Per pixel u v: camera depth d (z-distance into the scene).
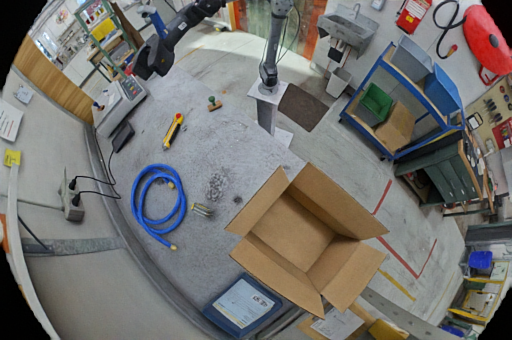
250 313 0.395
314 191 0.336
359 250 0.314
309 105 1.598
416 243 1.173
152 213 0.492
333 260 0.369
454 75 0.501
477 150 0.537
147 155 0.554
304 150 1.463
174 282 0.425
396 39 0.749
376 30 0.824
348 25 0.919
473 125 0.507
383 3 0.553
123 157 0.553
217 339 0.310
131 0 1.621
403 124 1.040
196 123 0.588
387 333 0.255
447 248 1.086
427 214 1.255
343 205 0.302
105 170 0.537
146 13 0.178
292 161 0.544
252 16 2.218
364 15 0.778
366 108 1.156
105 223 0.381
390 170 1.408
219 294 0.410
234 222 0.284
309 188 0.340
